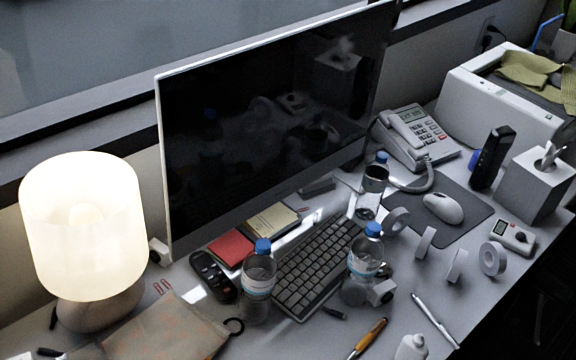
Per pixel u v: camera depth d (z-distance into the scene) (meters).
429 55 1.619
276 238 1.147
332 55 0.969
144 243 0.825
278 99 0.923
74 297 0.782
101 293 0.787
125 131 0.927
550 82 1.589
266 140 0.961
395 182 1.343
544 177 1.213
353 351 0.954
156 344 0.920
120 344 0.910
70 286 0.766
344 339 0.984
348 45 0.988
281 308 1.012
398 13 1.380
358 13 0.959
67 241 0.707
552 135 1.347
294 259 1.091
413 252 1.169
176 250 0.944
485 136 1.487
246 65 0.820
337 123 1.110
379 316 1.031
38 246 0.731
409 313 1.045
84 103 0.944
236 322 0.985
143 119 0.959
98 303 0.944
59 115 0.910
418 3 1.518
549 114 1.375
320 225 1.177
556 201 1.286
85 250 0.723
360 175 1.348
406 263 1.142
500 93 1.426
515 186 1.269
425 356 0.901
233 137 0.889
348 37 0.975
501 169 1.485
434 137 1.453
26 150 0.861
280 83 0.903
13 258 0.906
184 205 0.892
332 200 1.265
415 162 1.360
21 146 0.867
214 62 0.770
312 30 0.891
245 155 0.939
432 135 1.456
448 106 1.533
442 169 1.405
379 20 1.018
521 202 1.271
